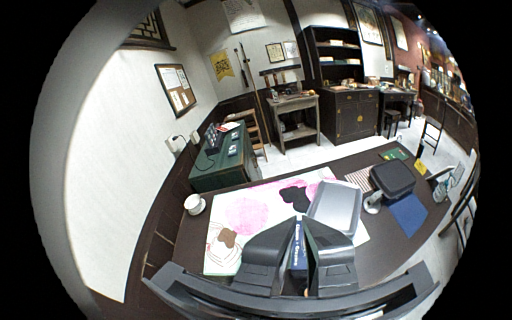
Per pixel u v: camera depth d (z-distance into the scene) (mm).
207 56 1551
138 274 267
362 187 475
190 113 1037
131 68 396
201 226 564
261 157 2230
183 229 570
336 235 64
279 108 1666
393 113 1374
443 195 162
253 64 1691
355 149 1735
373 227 337
